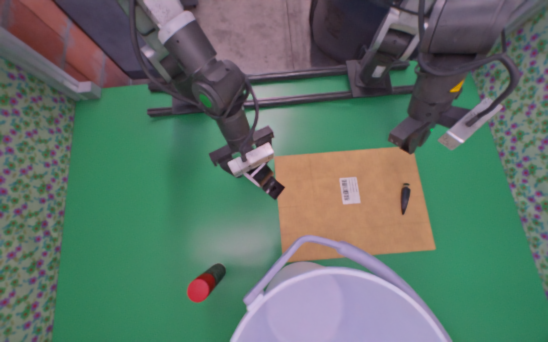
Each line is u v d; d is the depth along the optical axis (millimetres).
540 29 482
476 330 503
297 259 532
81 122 611
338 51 1315
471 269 531
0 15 860
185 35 258
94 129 607
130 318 507
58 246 535
